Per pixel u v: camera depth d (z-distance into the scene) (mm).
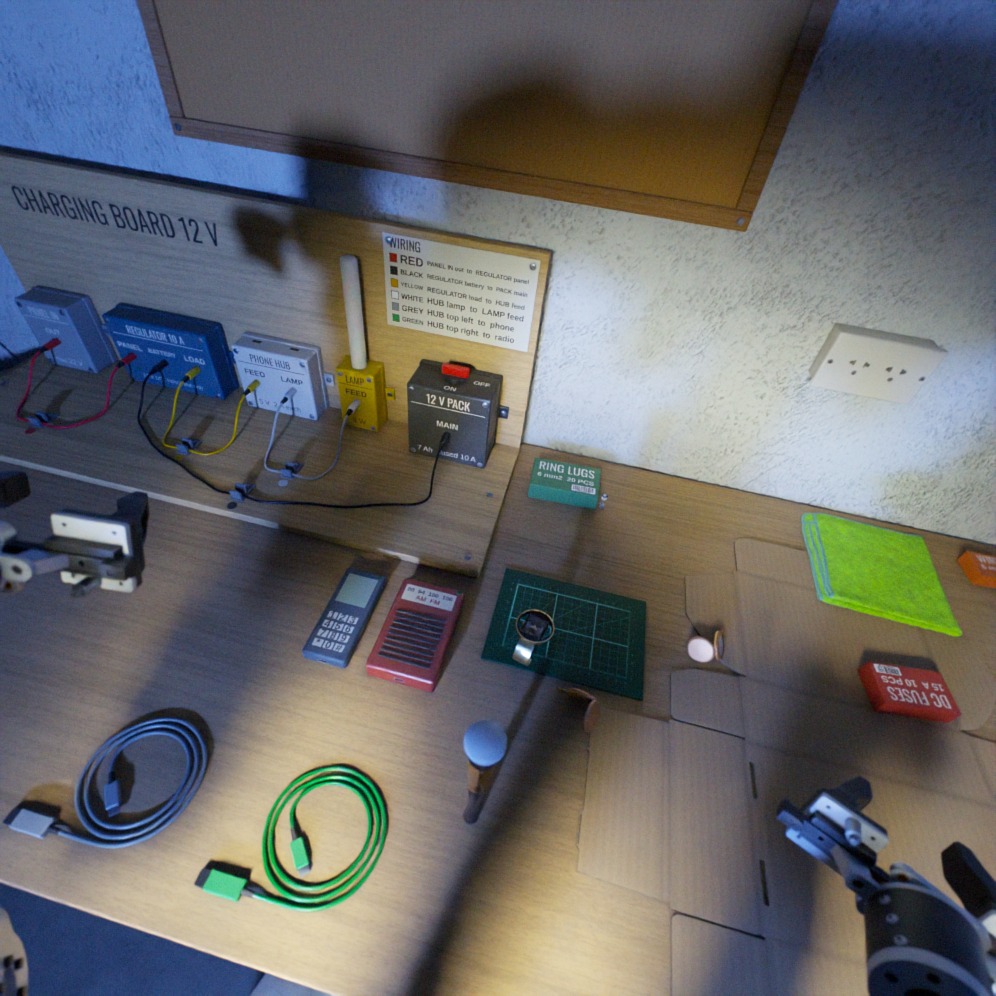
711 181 564
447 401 718
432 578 656
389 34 542
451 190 639
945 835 497
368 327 748
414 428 764
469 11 516
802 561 727
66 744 488
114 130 682
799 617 660
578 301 694
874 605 668
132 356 820
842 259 594
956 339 622
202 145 670
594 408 798
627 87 527
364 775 492
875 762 540
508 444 832
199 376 825
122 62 626
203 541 665
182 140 671
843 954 428
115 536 313
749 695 580
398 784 489
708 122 531
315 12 544
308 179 668
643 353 722
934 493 764
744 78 503
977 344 621
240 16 561
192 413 820
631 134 552
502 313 686
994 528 780
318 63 573
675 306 670
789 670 606
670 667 599
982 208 536
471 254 644
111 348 881
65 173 695
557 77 535
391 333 746
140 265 765
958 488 750
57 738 491
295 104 605
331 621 583
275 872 435
